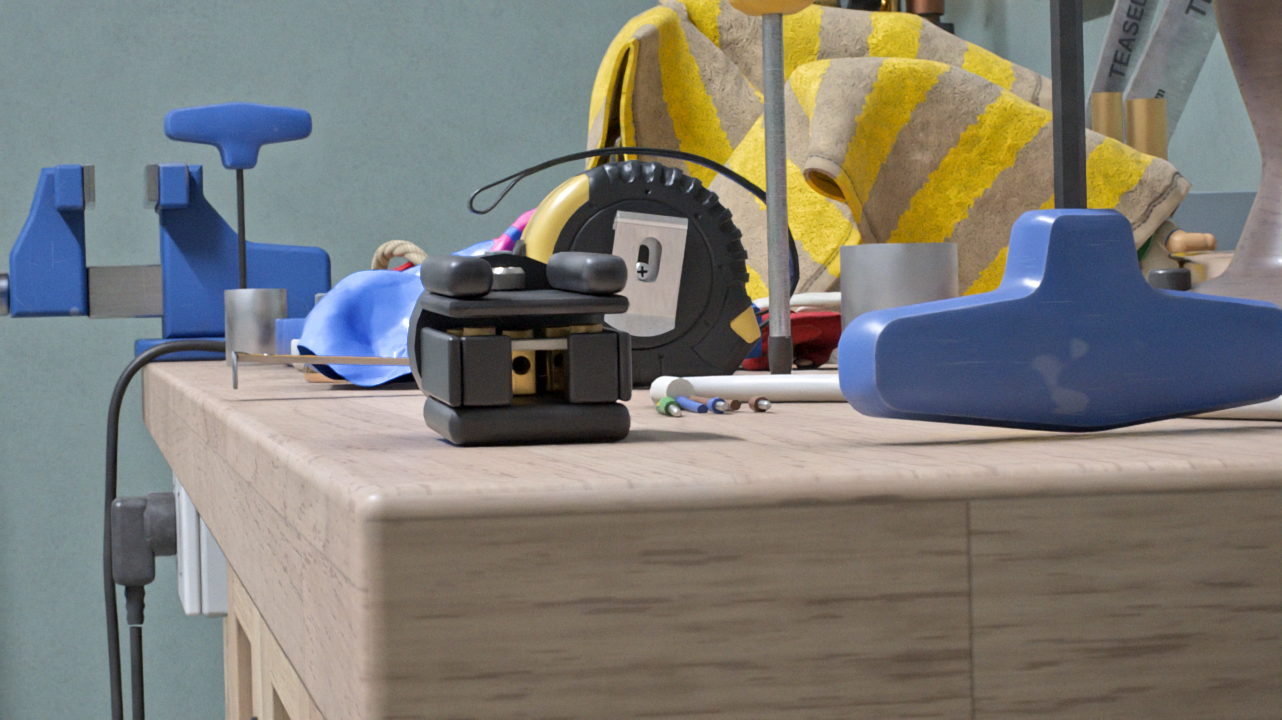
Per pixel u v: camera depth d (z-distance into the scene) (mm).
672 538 464
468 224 2890
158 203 2049
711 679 465
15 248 2052
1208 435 565
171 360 2022
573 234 994
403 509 458
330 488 513
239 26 2854
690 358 1001
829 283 1345
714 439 603
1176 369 578
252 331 1769
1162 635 476
